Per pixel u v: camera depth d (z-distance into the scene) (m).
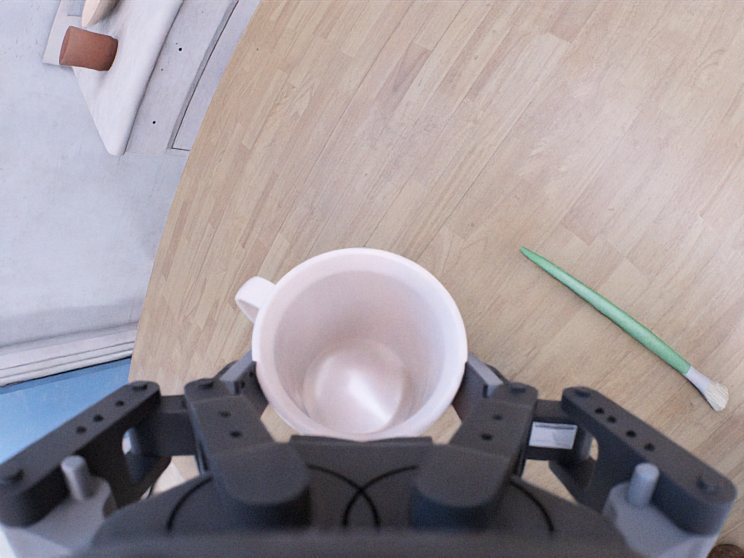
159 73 0.553
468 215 0.299
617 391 0.241
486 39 0.267
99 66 0.558
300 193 0.399
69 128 0.934
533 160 0.263
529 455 0.090
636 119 0.213
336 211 0.374
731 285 0.185
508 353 0.291
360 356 0.215
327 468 0.062
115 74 0.561
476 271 0.300
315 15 0.363
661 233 0.214
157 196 1.412
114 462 0.067
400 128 0.324
